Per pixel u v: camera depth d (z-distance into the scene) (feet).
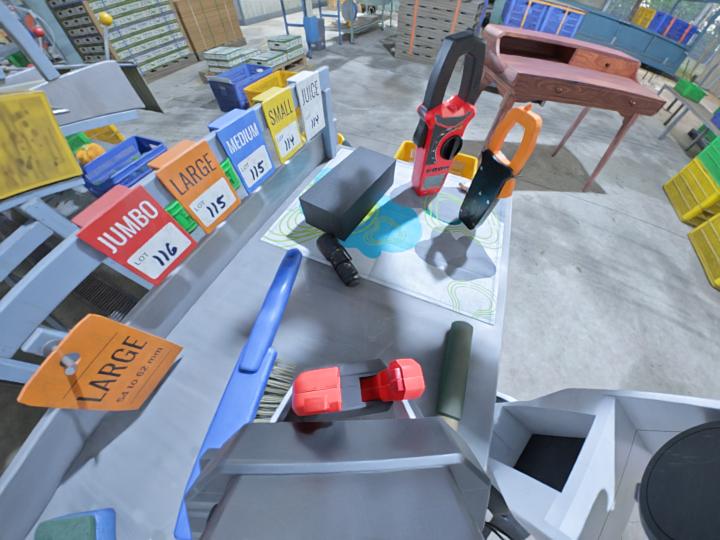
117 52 7.813
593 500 0.516
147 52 8.775
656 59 9.161
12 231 4.468
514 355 3.544
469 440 0.760
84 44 7.636
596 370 3.443
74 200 3.547
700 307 4.160
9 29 0.985
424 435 0.291
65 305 3.598
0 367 1.241
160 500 0.621
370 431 0.296
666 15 7.849
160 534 0.575
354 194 1.123
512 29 3.995
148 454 0.684
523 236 4.948
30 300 0.438
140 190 0.596
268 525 0.179
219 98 7.189
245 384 0.647
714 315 4.065
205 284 1.004
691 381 3.337
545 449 0.857
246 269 1.090
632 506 0.554
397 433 0.294
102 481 0.625
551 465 0.765
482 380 0.868
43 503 0.544
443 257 1.176
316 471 0.237
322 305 1.009
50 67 1.250
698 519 0.279
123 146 3.700
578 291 4.241
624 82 4.059
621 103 3.889
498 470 0.748
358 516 0.193
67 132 1.520
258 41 13.269
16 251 1.223
